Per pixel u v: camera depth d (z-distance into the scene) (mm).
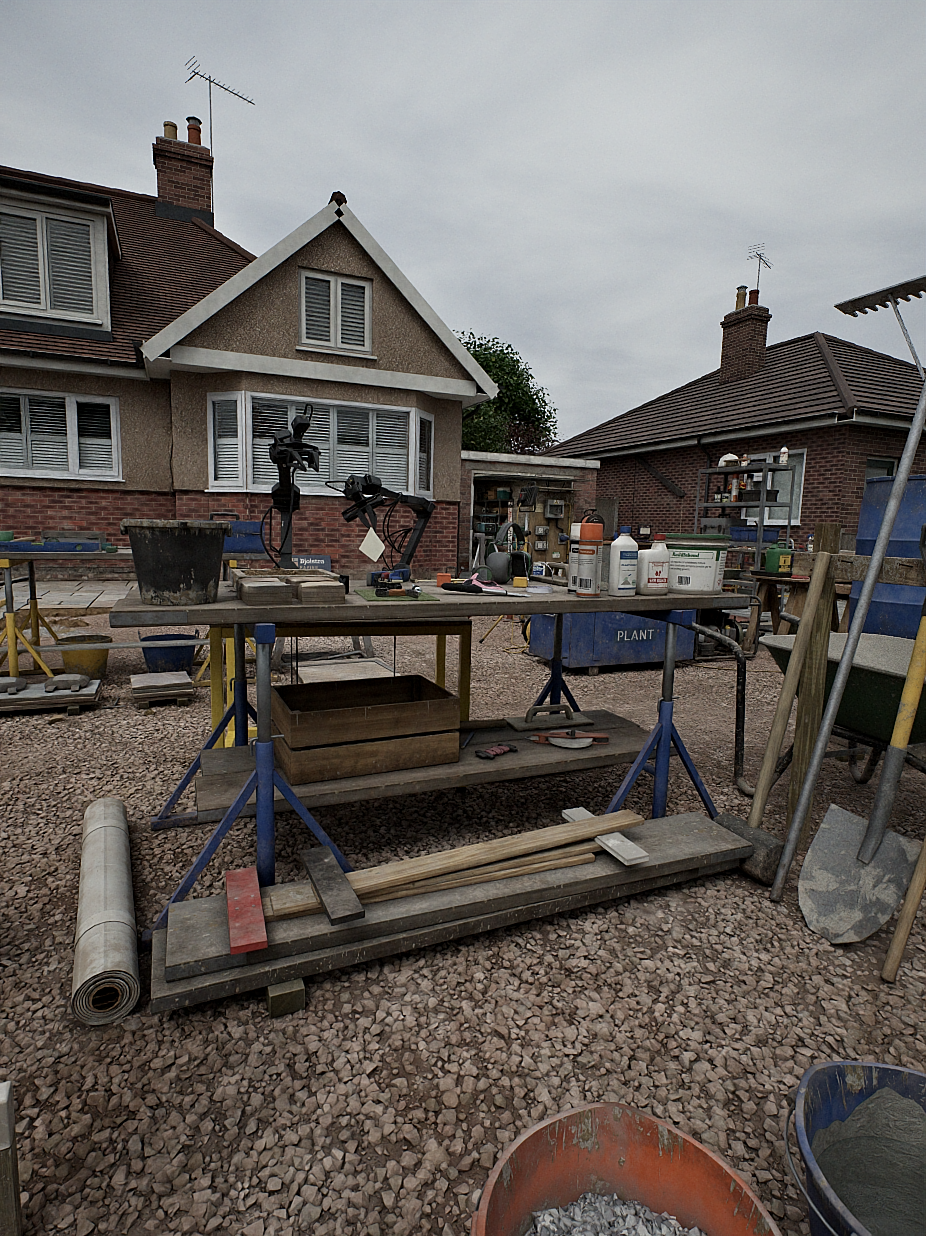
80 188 12230
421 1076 1189
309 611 1540
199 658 4693
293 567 2418
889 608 2873
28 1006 1325
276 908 1404
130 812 2210
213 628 2157
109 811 1963
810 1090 866
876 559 1745
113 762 2646
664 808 2057
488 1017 1331
